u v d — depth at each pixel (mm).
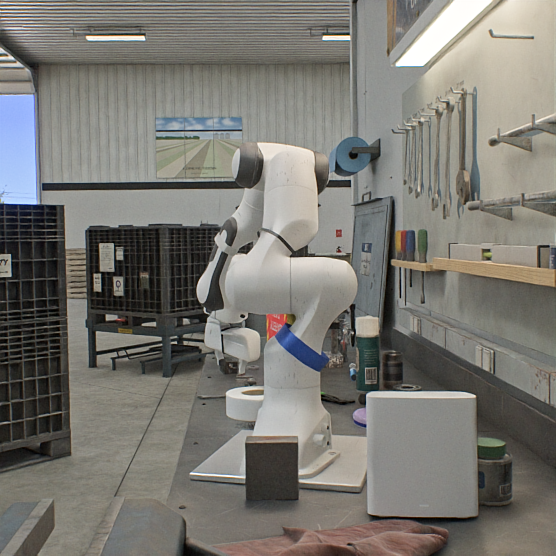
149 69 18032
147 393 6485
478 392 1836
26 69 17328
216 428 1729
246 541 1078
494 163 1758
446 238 2174
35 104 17920
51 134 17992
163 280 7172
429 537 1023
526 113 1559
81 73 17962
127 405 6027
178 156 18113
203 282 1859
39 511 730
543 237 1482
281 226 1451
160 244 7177
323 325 1421
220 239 1806
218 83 18123
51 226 4563
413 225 2581
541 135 1484
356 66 3891
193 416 1849
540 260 1406
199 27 15054
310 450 1372
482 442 1241
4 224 4293
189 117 18125
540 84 1485
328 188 18360
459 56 2019
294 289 1402
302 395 1412
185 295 7459
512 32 1630
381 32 3216
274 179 1507
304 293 1402
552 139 1433
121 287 7509
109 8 13806
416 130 2516
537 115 1502
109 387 6772
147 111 18075
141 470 4327
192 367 7761
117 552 634
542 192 1389
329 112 18275
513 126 1633
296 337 1405
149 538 673
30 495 3929
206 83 18110
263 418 1402
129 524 696
